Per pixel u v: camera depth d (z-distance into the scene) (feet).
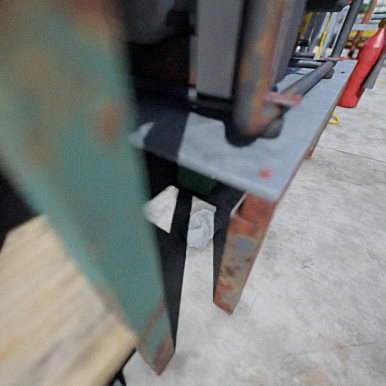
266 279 1.374
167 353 0.911
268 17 0.431
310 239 1.636
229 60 0.690
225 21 0.637
